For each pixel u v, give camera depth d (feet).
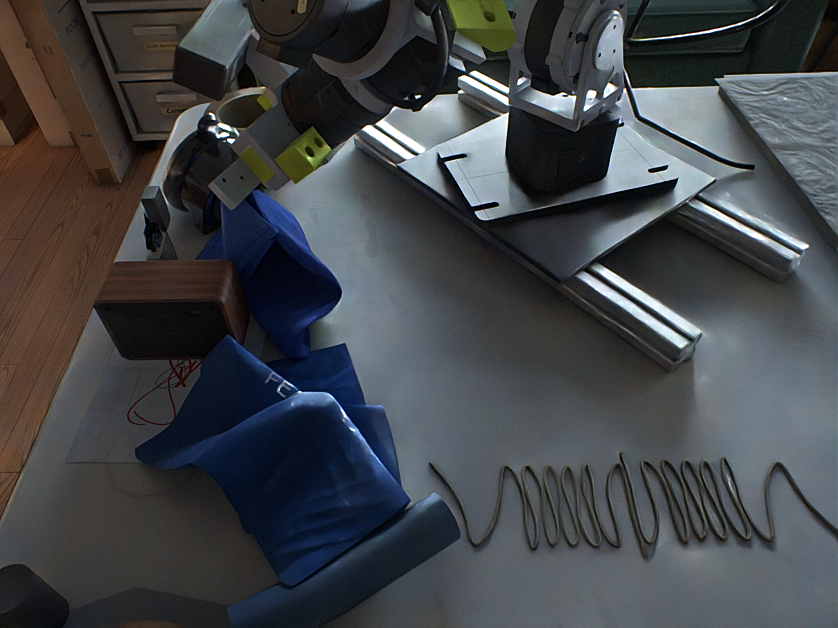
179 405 1.660
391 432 1.597
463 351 1.772
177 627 1.129
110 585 1.350
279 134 1.392
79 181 6.568
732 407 1.632
